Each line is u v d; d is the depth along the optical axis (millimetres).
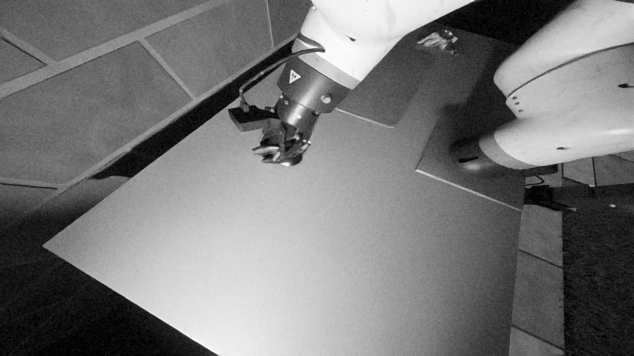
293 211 345
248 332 260
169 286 279
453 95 537
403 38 673
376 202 365
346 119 465
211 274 290
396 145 436
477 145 363
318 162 399
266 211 342
